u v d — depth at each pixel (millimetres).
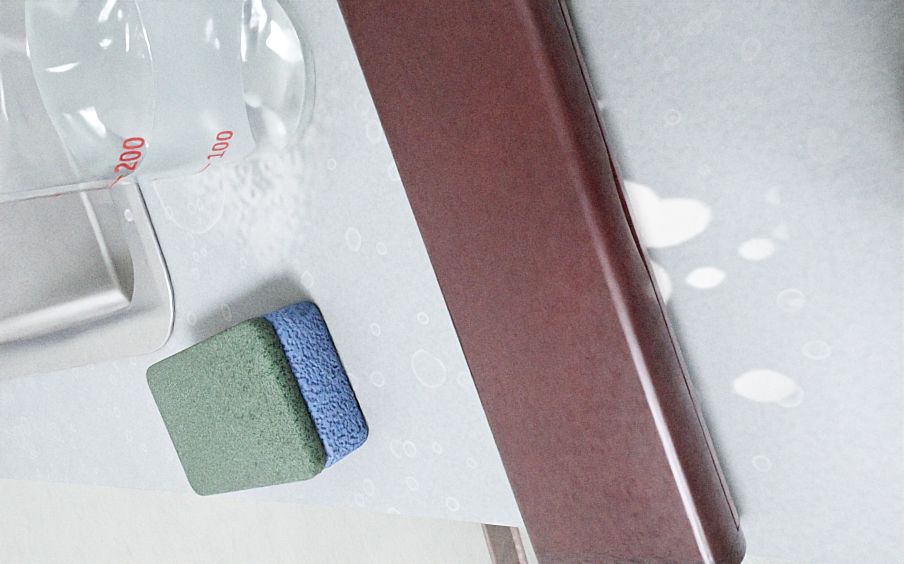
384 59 163
